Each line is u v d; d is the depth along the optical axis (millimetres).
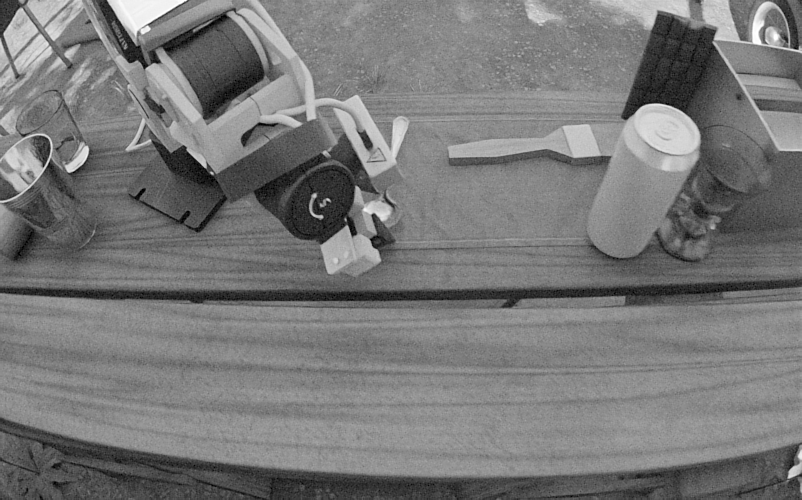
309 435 378
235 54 307
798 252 475
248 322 431
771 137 385
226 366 411
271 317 432
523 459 357
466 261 502
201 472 869
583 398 377
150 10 285
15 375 413
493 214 527
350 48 1852
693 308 406
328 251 425
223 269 516
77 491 1072
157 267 523
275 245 527
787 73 486
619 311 411
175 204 554
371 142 402
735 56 474
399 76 1746
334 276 503
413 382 395
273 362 410
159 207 554
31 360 421
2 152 658
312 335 421
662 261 485
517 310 420
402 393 391
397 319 423
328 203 337
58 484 1079
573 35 1824
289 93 326
